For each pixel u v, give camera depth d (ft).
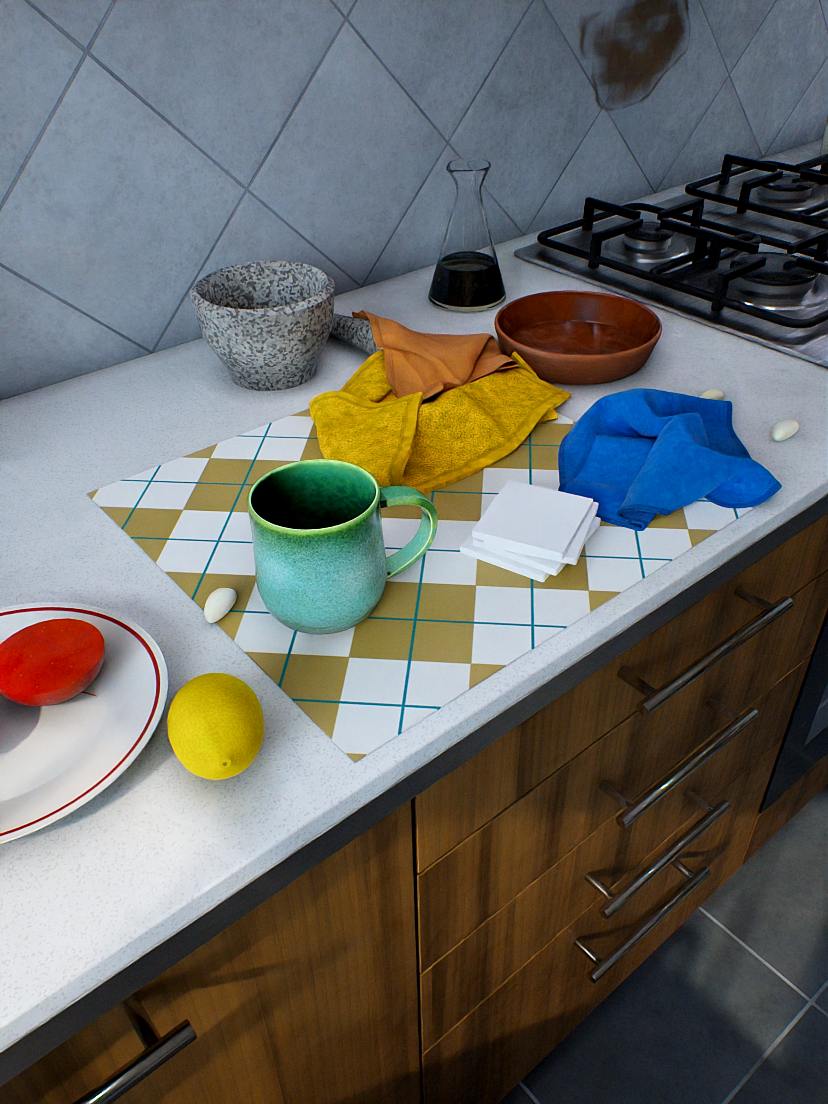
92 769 1.685
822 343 3.114
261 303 3.109
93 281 2.963
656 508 2.315
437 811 2.136
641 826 3.137
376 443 2.516
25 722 1.808
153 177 2.933
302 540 1.817
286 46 3.017
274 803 1.664
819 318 3.156
